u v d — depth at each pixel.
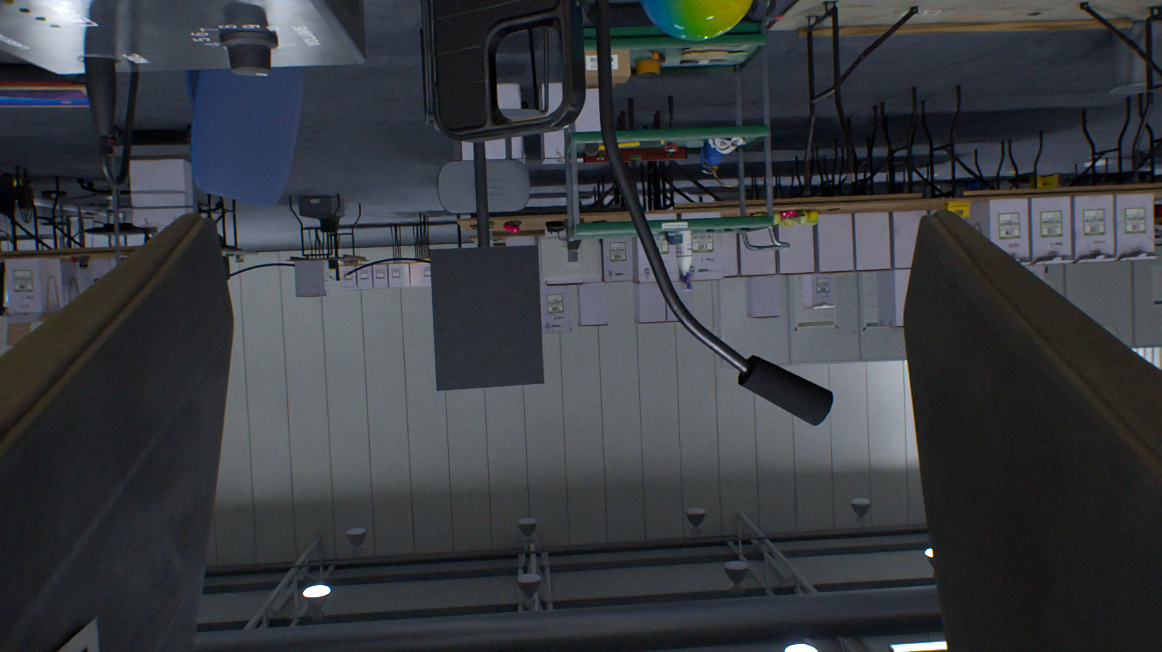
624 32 3.846
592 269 6.398
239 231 18.092
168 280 0.081
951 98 6.749
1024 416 0.073
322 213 11.857
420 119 6.623
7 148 7.067
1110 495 0.062
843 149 9.317
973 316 0.080
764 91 3.868
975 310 0.080
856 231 7.214
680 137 3.854
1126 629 0.061
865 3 4.108
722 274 6.214
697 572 26.276
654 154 4.279
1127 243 6.385
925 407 0.091
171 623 0.083
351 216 15.521
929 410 0.090
